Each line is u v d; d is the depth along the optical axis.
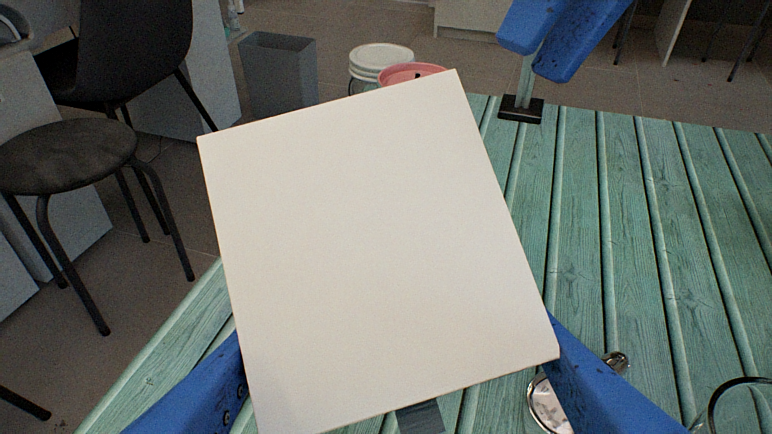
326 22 3.164
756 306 0.440
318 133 0.143
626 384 0.108
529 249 0.493
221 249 0.134
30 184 1.027
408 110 0.145
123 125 1.219
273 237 0.135
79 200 1.441
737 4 2.880
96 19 1.183
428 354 0.127
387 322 0.129
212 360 0.122
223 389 0.116
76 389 1.169
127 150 1.135
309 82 2.041
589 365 0.116
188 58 1.755
